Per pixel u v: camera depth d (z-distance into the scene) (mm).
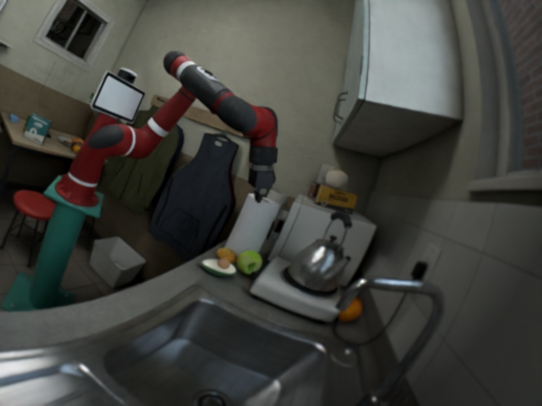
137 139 896
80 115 2246
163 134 969
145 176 1454
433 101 297
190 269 472
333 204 674
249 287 428
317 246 417
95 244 1263
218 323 301
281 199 976
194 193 1274
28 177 1827
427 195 292
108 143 808
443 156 279
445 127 293
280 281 393
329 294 300
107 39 2374
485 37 165
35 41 1765
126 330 202
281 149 1210
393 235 374
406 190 441
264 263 594
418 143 466
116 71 2423
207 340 277
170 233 1224
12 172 1695
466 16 224
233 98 596
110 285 1076
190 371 179
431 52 329
